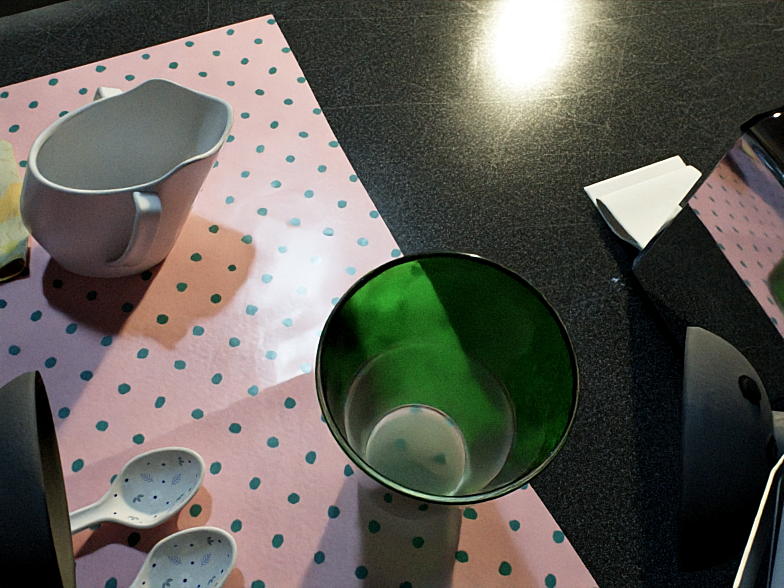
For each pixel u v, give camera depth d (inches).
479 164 17.46
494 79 18.88
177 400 14.02
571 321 15.53
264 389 14.19
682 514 3.63
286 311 15.14
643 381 14.96
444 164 17.38
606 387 14.84
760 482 3.68
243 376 14.34
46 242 13.84
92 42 18.53
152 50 18.49
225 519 13.02
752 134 11.21
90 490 13.07
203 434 13.71
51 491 4.88
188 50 18.58
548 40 19.73
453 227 16.51
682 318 14.60
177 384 14.19
